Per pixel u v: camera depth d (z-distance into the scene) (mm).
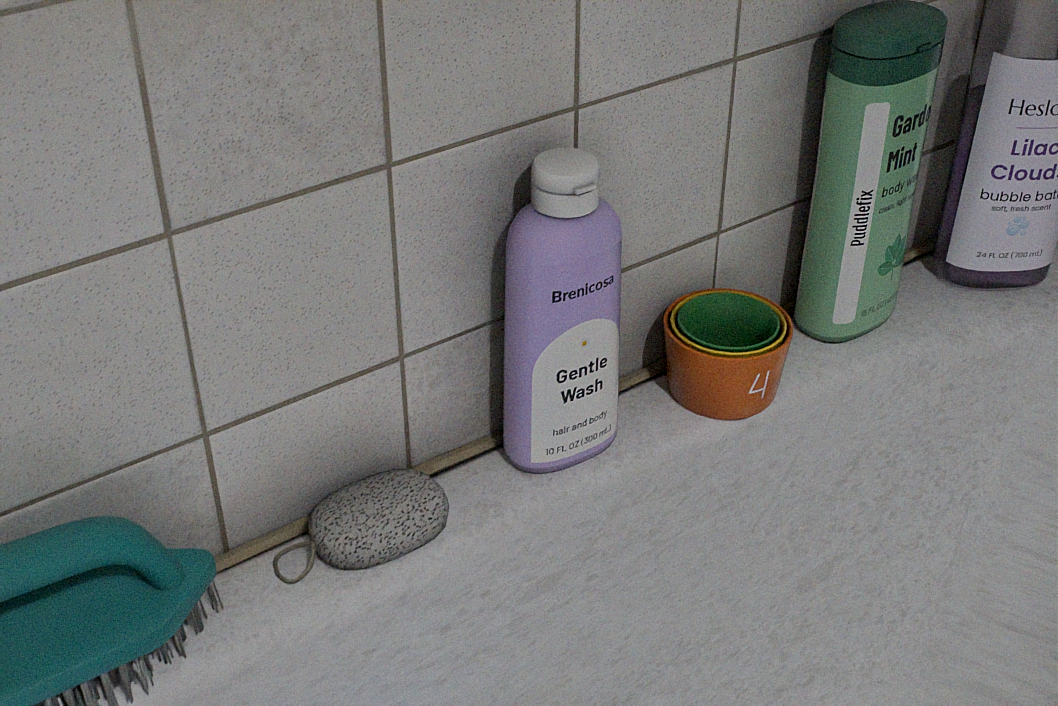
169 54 527
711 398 759
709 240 788
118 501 618
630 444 751
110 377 583
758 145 772
